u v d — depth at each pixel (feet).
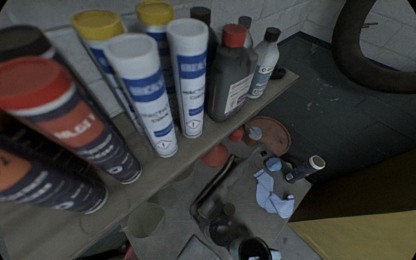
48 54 0.575
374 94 2.708
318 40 2.862
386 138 2.918
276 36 1.133
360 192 2.933
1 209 0.915
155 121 0.791
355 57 2.363
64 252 0.824
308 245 4.455
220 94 1.088
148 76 0.582
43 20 0.764
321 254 4.069
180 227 2.127
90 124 0.572
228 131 1.327
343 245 3.230
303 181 2.603
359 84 2.627
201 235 2.090
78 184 0.744
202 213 2.052
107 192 0.987
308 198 4.590
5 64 0.446
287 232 4.597
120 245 4.074
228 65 0.916
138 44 0.574
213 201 2.148
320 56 2.965
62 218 0.906
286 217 2.244
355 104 2.978
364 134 3.139
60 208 0.735
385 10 2.162
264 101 1.563
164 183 1.072
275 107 4.403
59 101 0.455
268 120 4.558
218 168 2.644
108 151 0.708
